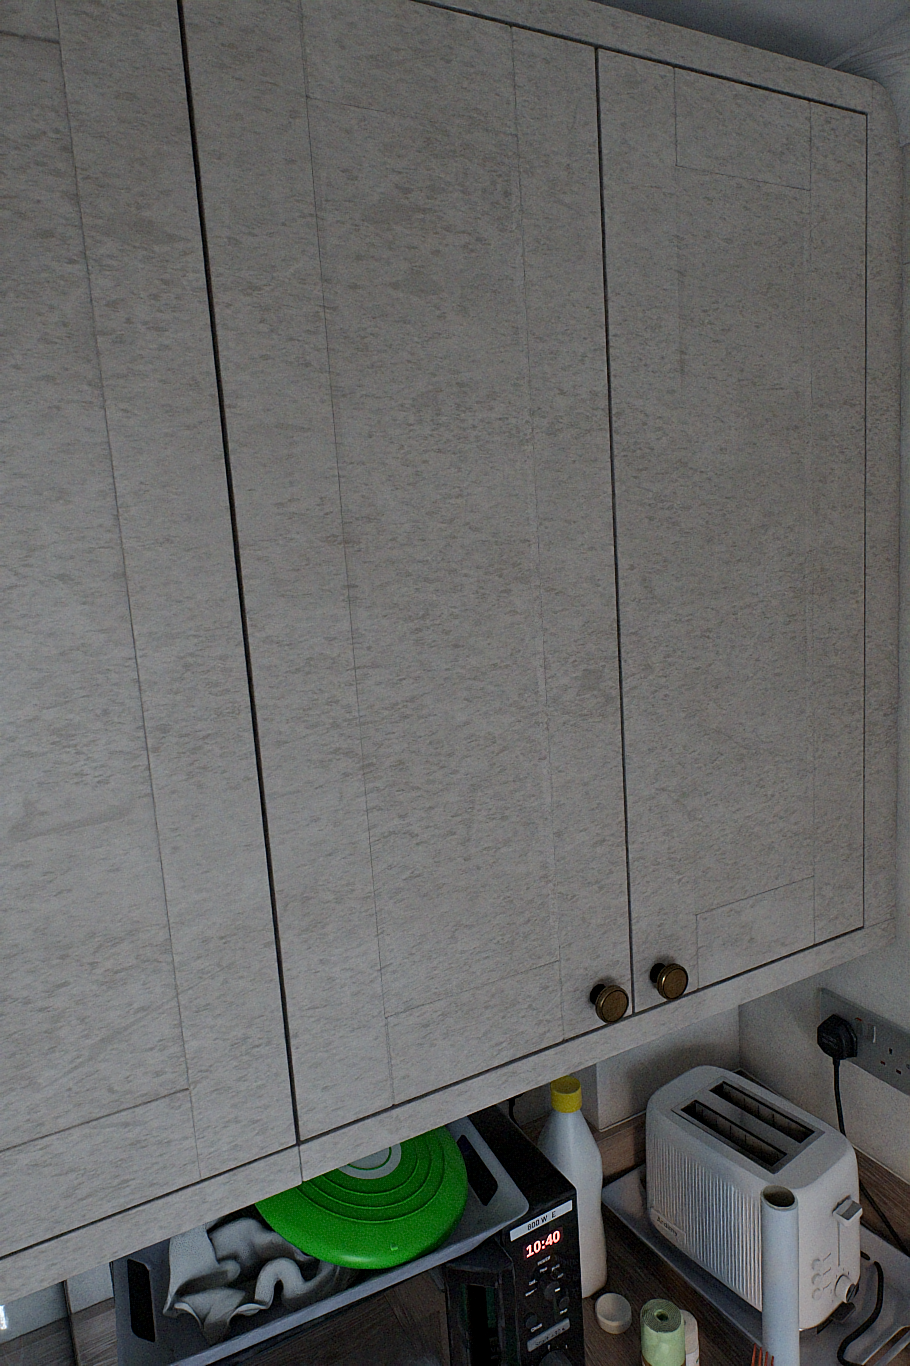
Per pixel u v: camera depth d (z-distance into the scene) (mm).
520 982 791
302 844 679
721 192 811
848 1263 992
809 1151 1004
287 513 647
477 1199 871
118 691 607
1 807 580
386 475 684
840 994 1138
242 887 659
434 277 686
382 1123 740
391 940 729
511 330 723
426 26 658
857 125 879
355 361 663
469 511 722
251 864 661
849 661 956
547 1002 808
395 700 708
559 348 742
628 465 789
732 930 914
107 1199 636
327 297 647
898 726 1010
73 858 605
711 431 835
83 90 556
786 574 903
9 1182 603
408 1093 748
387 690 704
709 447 836
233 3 593
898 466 963
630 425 785
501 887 776
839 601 939
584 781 802
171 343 596
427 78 663
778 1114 1078
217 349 614
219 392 625
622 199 756
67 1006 613
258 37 603
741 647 883
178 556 613
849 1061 1127
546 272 728
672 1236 1086
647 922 856
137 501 596
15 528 567
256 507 635
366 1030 722
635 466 792
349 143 644
